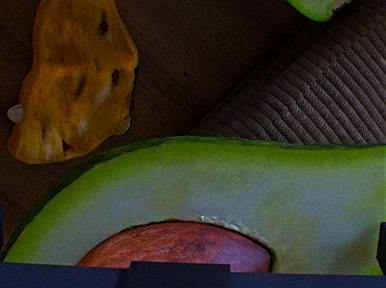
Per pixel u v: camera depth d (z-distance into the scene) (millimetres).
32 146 300
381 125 322
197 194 166
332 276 112
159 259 158
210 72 332
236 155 167
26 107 297
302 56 317
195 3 320
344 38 313
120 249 159
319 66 311
